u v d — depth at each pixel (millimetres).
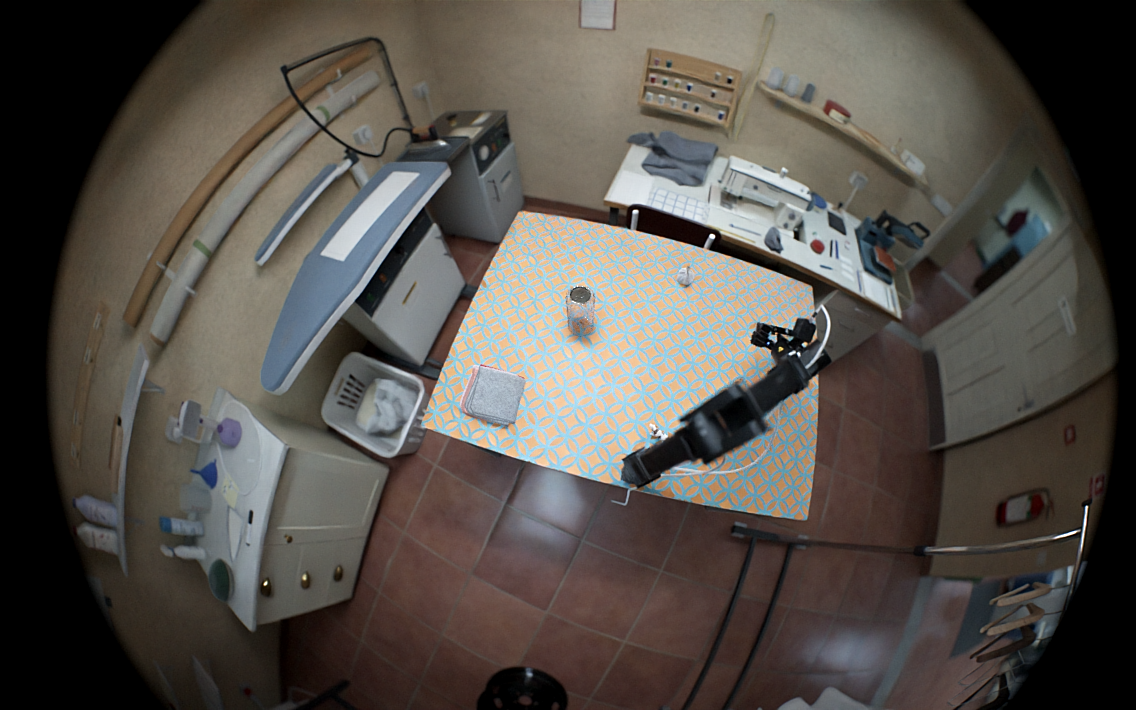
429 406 880
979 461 1057
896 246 1284
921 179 768
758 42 744
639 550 1457
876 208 1174
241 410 801
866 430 1635
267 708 617
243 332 880
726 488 803
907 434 1610
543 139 1645
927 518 1377
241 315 849
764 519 1489
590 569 1427
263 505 692
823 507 1489
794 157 1204
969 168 556
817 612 1267
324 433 1432
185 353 594
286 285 1052
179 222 384
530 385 902
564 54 1089
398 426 1572
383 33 771
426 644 1245
